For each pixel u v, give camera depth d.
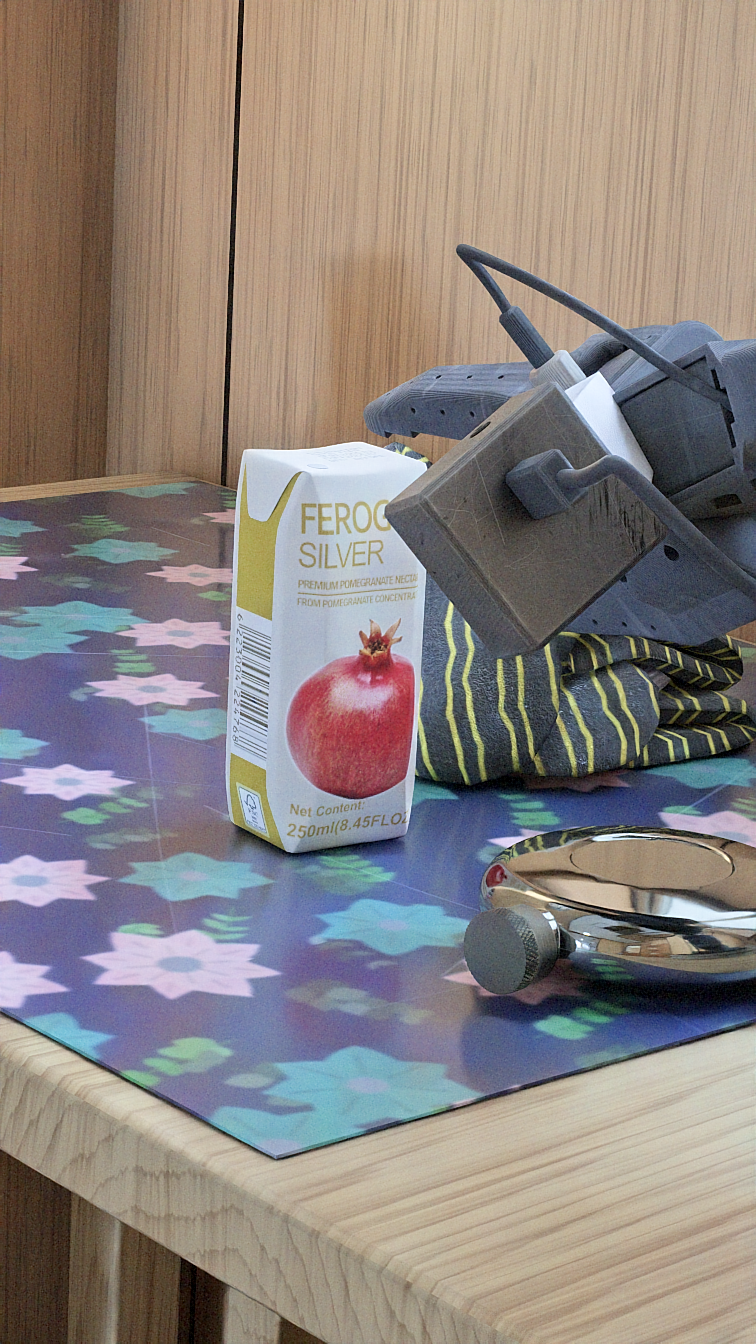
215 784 0.917
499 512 0.666
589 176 1.163
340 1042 0.725
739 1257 0.627
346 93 1.261
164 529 1.248
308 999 0.751
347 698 0.847
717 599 0.743
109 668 1.037
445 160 1.221
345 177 1.268
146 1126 0.678
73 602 1.123
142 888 0.823
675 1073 0.721
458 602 0.680
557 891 0.767
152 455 1.391
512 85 1.187
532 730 0.915
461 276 1.223
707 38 1.109
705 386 0.685
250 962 0.773
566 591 0.669
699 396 0.689
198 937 0.789
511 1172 0.662
